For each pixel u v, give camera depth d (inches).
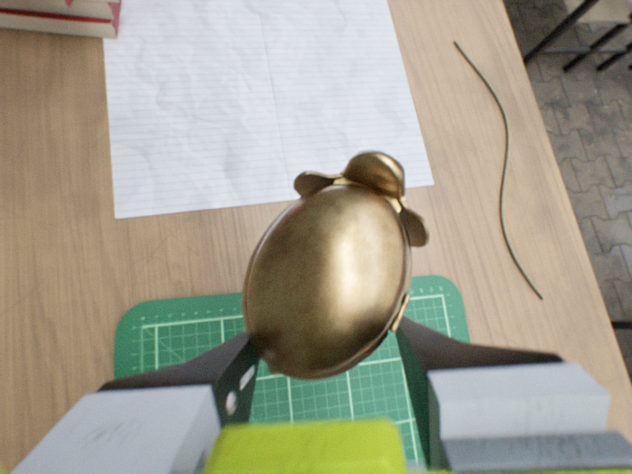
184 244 11.55
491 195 14.28
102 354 10.38
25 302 10.31
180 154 12.18
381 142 13.83
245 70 13.42
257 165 12.63
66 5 10.35
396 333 5.75
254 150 12.74
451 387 3.35
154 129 12.21
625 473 2.82
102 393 3.89
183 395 3.70
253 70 13.48
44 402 9.84
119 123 12.02
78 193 11.28
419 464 2.71
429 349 4.23
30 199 10.97
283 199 12.52
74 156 11.52
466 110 15.04
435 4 16.10
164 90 12.61
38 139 11.43
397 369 11.82
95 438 3.28
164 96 12.56
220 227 11.90
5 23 11.89
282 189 12.60
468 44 15.93
